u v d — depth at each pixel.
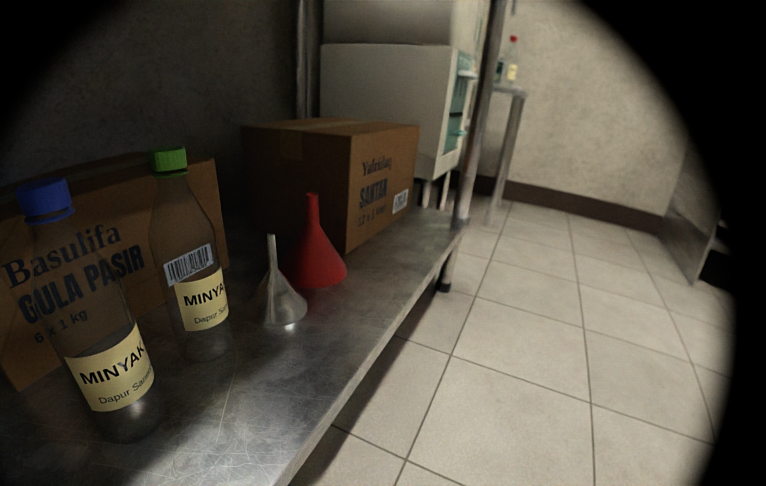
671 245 1.404
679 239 1.330
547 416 0.631
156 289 0.481
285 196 0.671
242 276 0.577
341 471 0.530
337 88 1.002
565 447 0.572
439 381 0.701
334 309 0.505
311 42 0.976
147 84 0.608
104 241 0.391
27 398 0.335
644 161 1.496
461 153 1.922
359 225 0.672
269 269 0.459
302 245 0.551
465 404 0.652
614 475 0.523
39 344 0.351
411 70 0.884
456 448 0.571
